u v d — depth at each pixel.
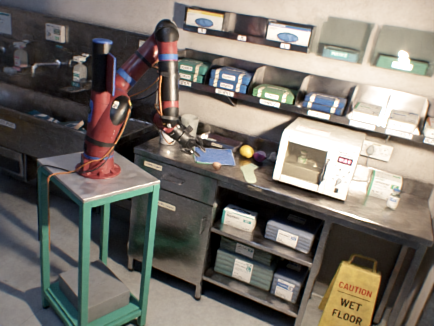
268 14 2.308
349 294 2.259
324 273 2.670
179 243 2.423
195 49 2.560
